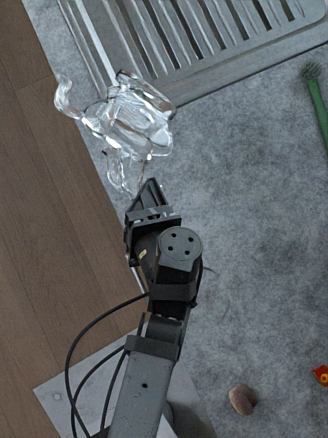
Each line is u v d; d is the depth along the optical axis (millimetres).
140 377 1202
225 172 1635
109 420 1567
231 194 1631
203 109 1647
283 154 1638
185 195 1630
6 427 2480
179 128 1643
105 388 2479
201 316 1608
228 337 1605
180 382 2481
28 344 2504
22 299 2517
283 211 1628
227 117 1645
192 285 1248
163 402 1194
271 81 1652
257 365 1600
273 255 1620
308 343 1604
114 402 2475
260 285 1614
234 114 1646
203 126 1643
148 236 1325
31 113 2571
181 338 1233
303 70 1631
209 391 1595
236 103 1648
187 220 1626
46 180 2551
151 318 1243
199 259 1236
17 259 2528
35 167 2555
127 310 2514
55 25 1663
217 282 1615
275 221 1626
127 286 2521
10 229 2537
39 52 2590
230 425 1589
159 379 1203
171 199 1630
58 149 2560
